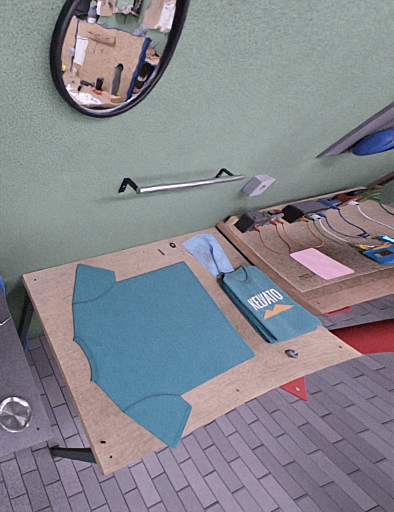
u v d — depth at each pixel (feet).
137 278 3.512
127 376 2.713
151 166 2.594
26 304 3.950
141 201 3.042
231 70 1.892
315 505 4.000
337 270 3.476
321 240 3.882
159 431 2.346
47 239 3.109
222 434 4.522
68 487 4.083
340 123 2.926
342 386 5.138
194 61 1.744
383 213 4.361
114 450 2.275
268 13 1.648
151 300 3.301
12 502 3.947
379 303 6.504
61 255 3.475
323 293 3.261
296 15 1.726
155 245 3.917
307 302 3.167
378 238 3.904
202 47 1.678
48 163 2.235
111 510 3.860
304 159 3.366
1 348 2.800
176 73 1.786
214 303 3.264
